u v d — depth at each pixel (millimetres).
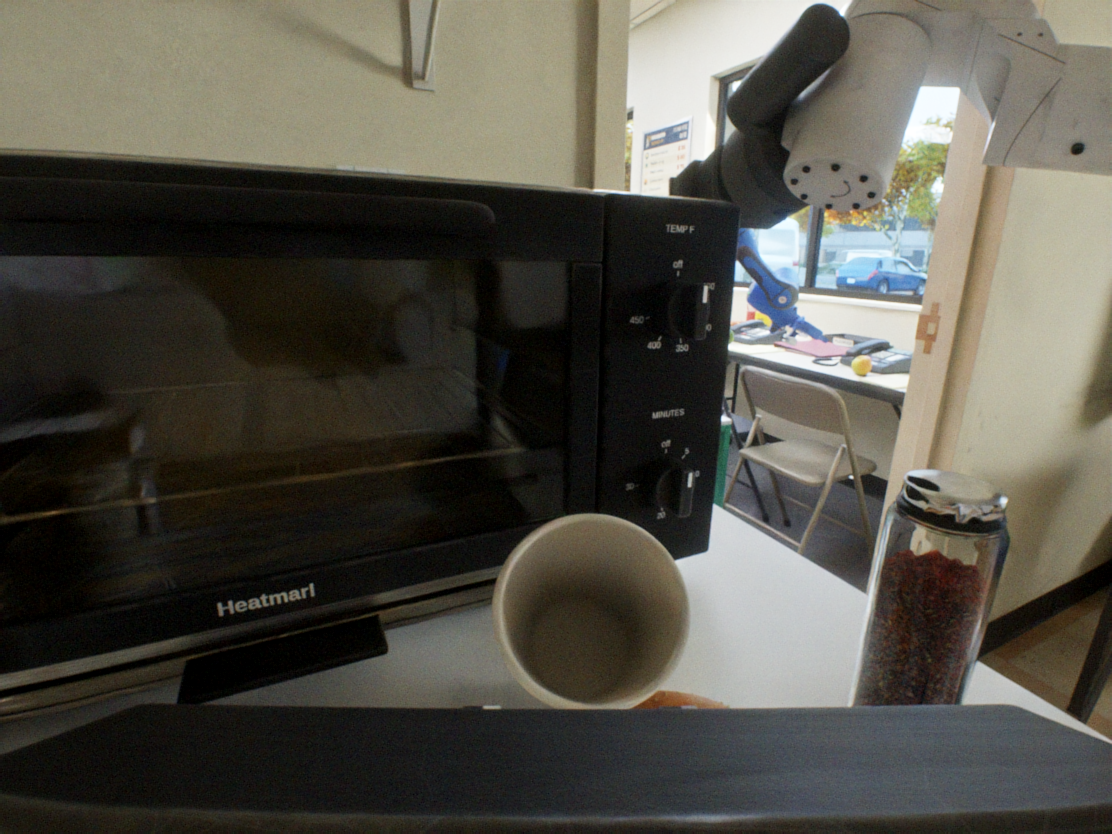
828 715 52
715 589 387
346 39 559
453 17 597
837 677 306
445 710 55
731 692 294
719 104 3559
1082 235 1311
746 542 453
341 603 292
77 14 465
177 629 248
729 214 327
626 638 299
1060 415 1502
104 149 498
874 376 1995
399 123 601
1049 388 1431
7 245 190
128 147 506
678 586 231
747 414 3549
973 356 1211
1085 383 1524
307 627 289
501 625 218
